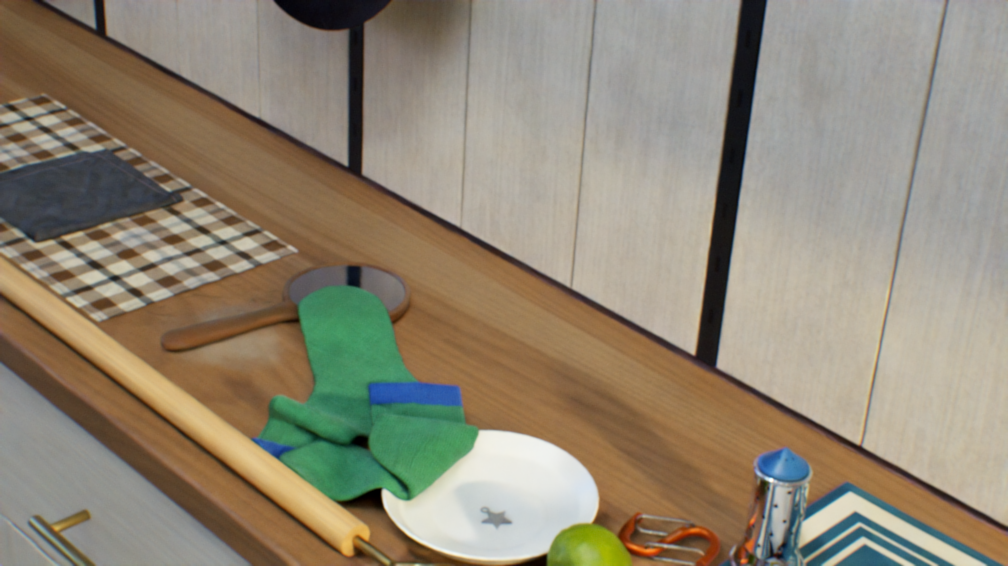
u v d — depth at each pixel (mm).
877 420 1344
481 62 1560
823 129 1293
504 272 1599
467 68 1579
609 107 1455
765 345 1407
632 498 1296
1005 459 1265
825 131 1293
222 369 1424
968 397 1272
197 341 1445
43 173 1710
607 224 1503
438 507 1264
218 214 1667
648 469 1331
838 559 1242
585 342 1495
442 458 1281
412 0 1605
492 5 1525
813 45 1276
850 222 1302
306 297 1509
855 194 1290
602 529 1170
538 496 1282
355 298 1512
